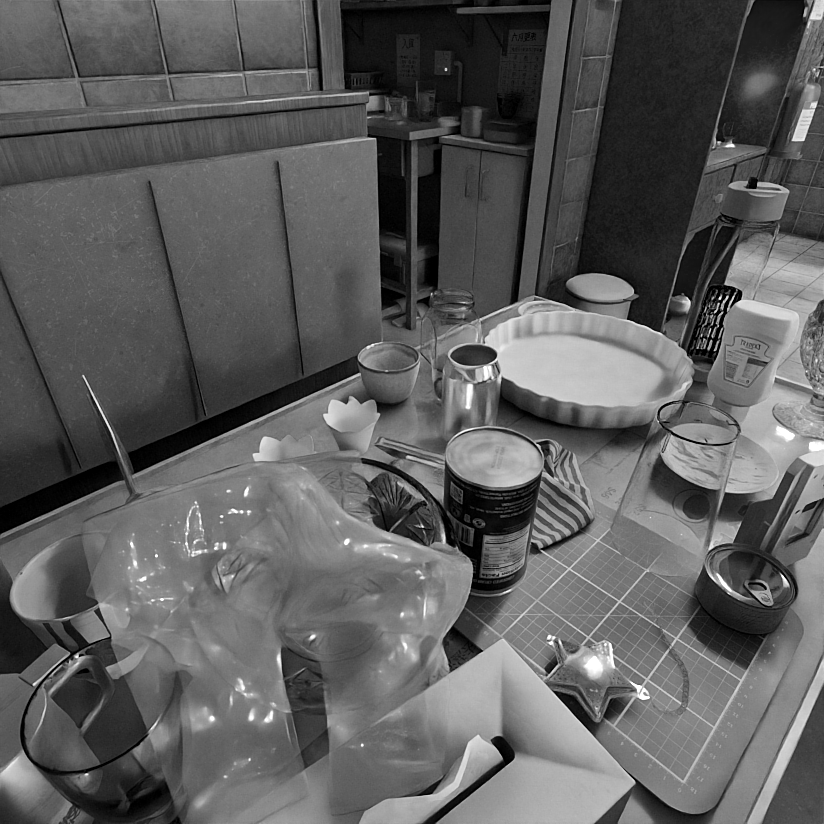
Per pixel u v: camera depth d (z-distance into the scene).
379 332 1.421
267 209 1.071
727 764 0.378
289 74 1.190
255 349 1.178
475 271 2.409
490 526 0.445
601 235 2.236
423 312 2.762
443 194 2.372
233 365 1.156
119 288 0.940
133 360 1.005
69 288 0.888
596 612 0.478
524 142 2.142
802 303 2.936
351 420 0.679
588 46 1.843
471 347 0.652
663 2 1.788
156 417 1.083
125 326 0.971
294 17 1.151
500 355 0.849
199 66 1.064
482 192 2.189
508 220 2.189
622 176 2.089
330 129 1.145
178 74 1.047
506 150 2.068
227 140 1.011
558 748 0.328
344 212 1.199
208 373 1.123
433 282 2.692
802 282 3.185
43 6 0.878
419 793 0.309
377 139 2.319
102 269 0.910
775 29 2.079
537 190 2.038
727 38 1.706
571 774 0.316
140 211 0.917
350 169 1.168
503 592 0.492
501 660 0.374
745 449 0.650
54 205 0.832
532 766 0.320
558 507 0.562
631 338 0.864
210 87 1.092
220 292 1.070
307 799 0.306
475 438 0.478
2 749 0.295
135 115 0.890
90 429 1.002
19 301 0.848
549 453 0.595
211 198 0.989
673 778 0.371
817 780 0.647
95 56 0.948
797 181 3.779
